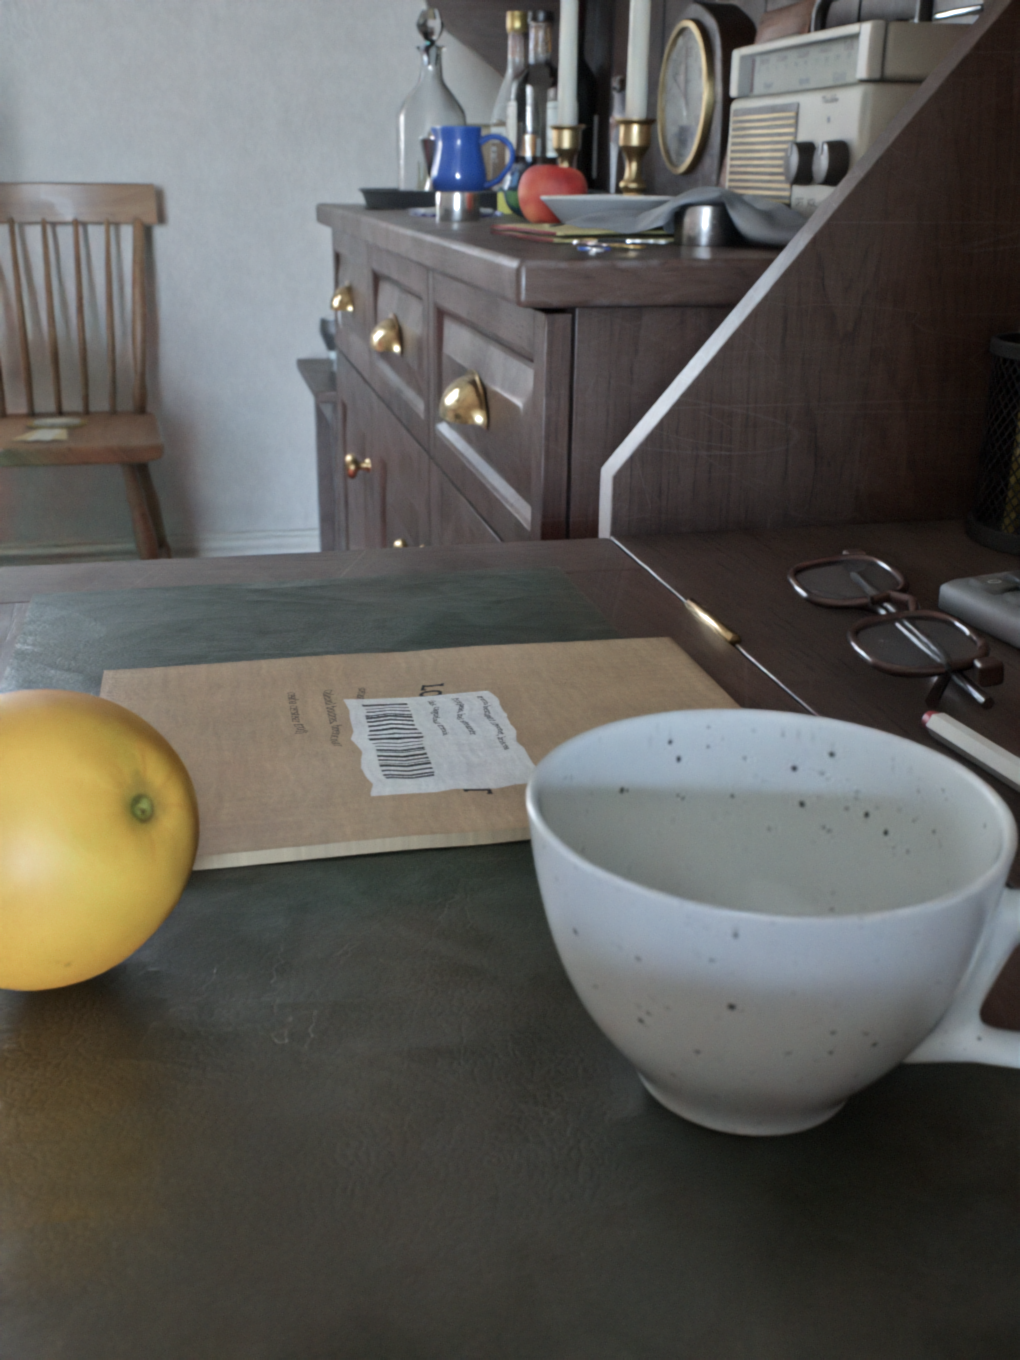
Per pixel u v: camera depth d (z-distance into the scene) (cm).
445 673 48.0
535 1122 26.1
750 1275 22.5
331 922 33.0
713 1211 23.9
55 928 27.1
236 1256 22.9
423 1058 28.0
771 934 21.6
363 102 274.9
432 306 127.3
